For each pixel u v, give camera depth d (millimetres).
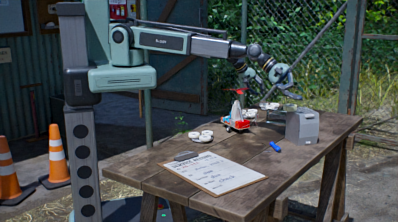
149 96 3516
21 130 4165
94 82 1644
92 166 1821
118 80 1670
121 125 4614
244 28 4444
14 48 3951
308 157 1517
